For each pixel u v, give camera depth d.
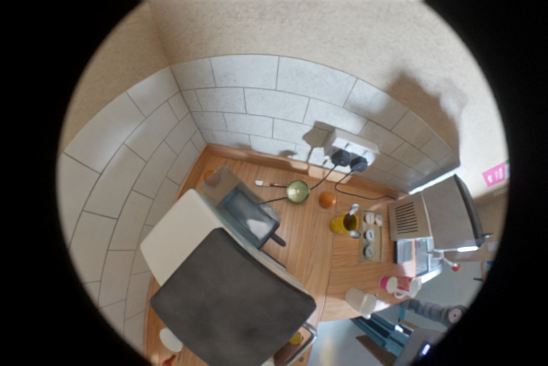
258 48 0.131
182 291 0.072
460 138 0.113
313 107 0.224
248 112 0.263
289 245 0.341
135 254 0.130
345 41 0.098
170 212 0.138
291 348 0.135
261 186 0.423
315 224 0.381
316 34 0.100
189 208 0.148
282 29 0.100
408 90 0.119
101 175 0.071
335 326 0.657
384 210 0.434
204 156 0.403
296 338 0.162
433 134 0.153
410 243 0.330
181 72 0.154
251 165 0.458
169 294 0.065
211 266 0.095
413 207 0.293
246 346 0.052
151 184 0.192
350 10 0.055
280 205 0.400
